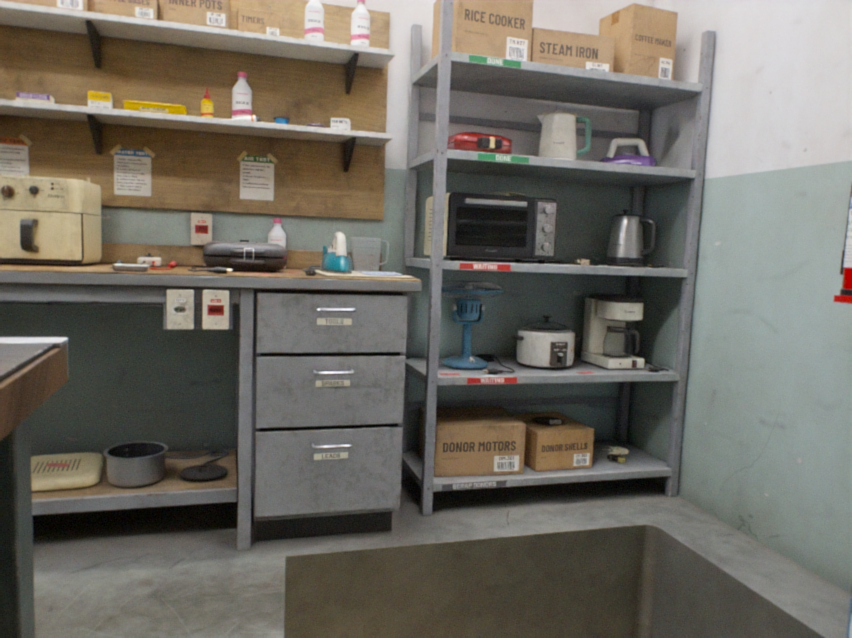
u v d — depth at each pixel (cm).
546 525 248.0
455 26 244.1
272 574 203.3
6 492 47.0
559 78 253.8
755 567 220.9
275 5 256.5
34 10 216.7
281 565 209.2
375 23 267.7
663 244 295.1
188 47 249.7
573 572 45.1
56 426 253.4
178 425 265.8
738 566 221.1
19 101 218.4
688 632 42.9
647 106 295.1
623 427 318.1
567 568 45.0
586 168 254.6
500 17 247.7
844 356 208.5
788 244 229.6
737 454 251.7
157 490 221.3
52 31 236.9
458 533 237.9
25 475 49.2
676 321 286.3
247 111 248.4
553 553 44.5
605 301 279.1
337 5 262.8
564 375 262.2
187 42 244.9
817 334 218.1
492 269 248.6
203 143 254.9
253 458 225.8
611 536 45.7
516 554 43.8
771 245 236.7
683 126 282.8
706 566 41.4
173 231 257.1
